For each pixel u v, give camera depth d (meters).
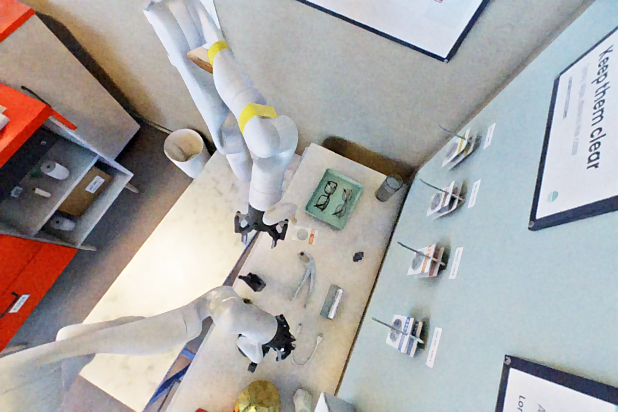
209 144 1.913
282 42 0.832
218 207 1.155
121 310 1.002
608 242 0.234
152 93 1.560
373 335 0.688
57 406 0.385
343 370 0.876
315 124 1.145
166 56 1.166
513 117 0.486
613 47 0.316
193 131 1.755
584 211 0.260
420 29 0.616
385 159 1.156
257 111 0.475
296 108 1.102
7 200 1.303
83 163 1.393
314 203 1.030
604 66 0.316
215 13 0.837
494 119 0.558
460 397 0.319
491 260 0.373
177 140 1.803
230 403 0.814
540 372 0.234
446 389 0.348
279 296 0.920
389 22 0.631
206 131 1.724
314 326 0.901
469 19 0.558
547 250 0.291
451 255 0.485
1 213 1.283
